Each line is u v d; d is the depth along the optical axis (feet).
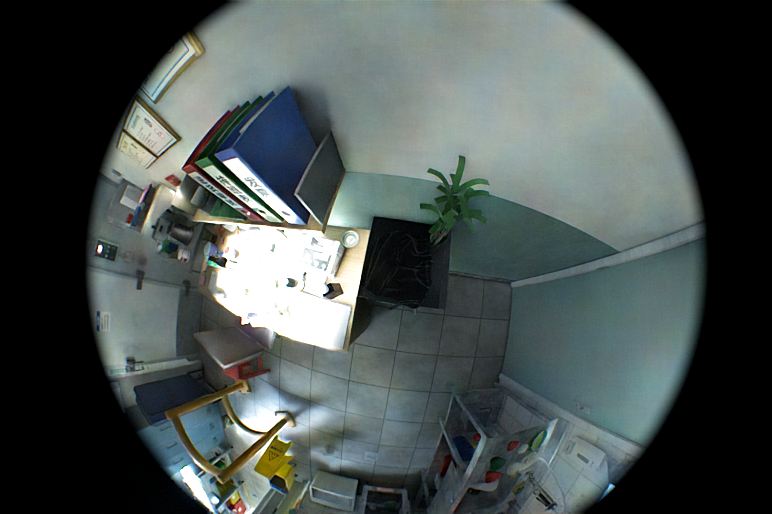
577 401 1.529
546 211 1.455
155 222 2.235
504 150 0.969
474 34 0.293
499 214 1.808
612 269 1.627
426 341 4.838
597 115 0.341
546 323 3.279
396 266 2.183
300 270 2.804
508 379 3.991
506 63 0.384
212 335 2.332
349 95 0.753
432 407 4.292
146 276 2.008
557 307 3.026
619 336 1.209
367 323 4.613
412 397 4.390
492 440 1.747
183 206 1.175
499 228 2.122
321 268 2.484
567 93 0.358
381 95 0.754
